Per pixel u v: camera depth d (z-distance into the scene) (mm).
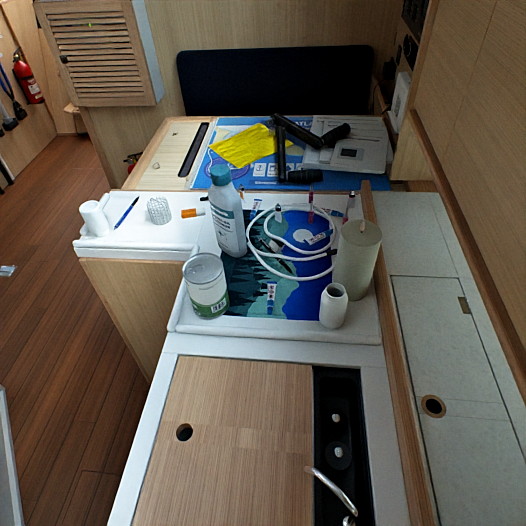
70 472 1369
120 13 1492
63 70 1673
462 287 741
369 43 1602
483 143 526
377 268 743
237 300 755
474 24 567
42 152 3124
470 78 576
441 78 696
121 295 999
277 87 1689
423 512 457
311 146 1137
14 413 1540
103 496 1309
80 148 3134
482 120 531
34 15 2979
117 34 1545
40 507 1296
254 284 782
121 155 2139
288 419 584
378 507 496
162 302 1002
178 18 1612
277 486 520
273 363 653
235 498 513
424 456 532
